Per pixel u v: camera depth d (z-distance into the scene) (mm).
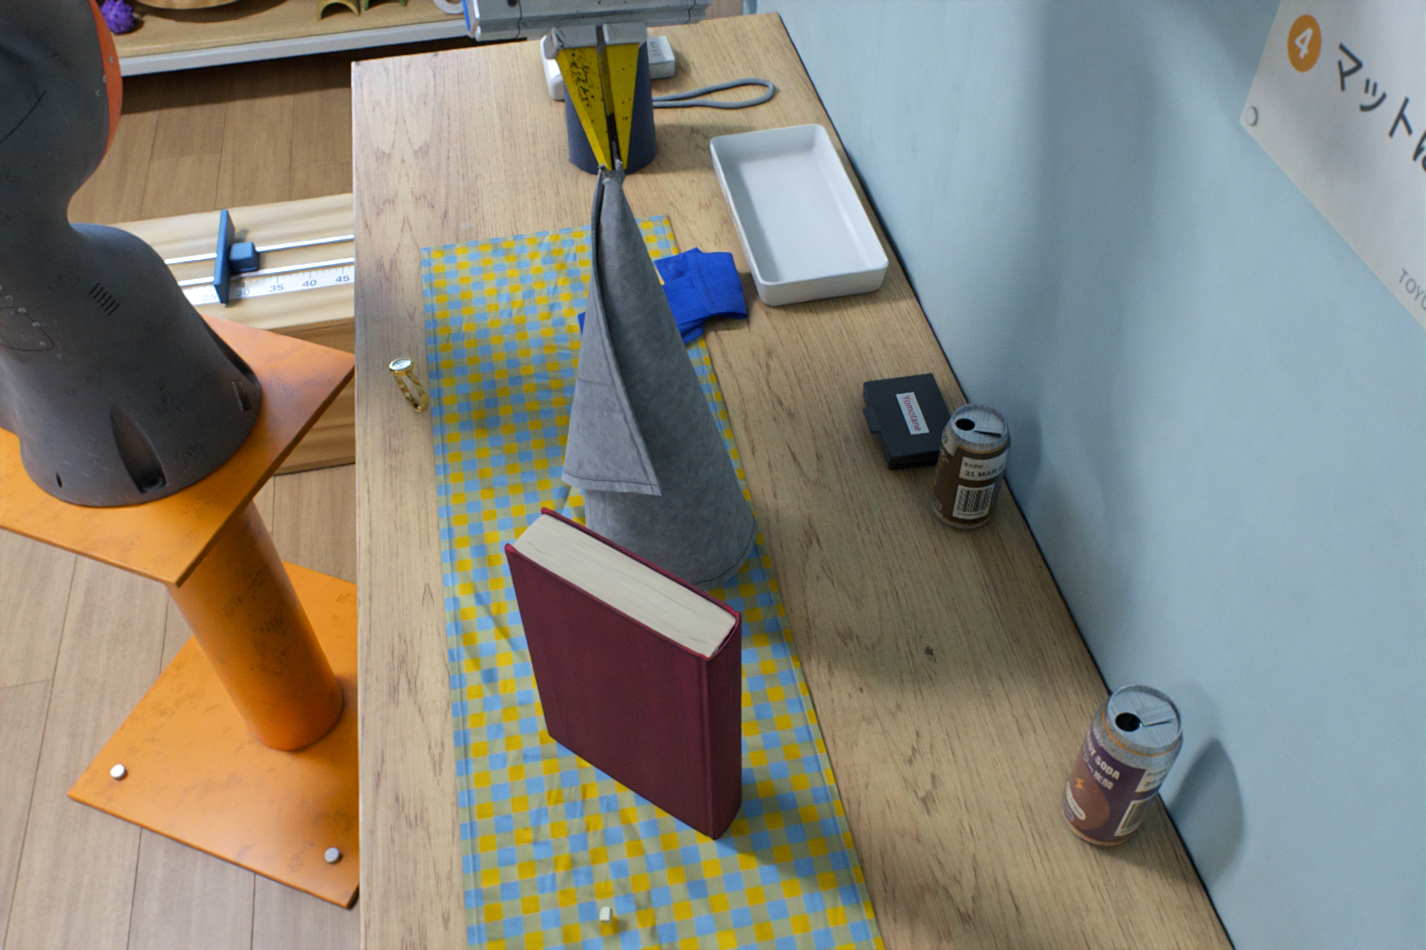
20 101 951
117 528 1182
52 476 1191
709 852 821
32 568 1911
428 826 839
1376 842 614
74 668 1785
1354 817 629
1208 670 755
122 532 1179
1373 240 544
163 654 1799
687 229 1281
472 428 1090
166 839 1604
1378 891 619
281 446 1251
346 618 1820
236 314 1825
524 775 861
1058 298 883
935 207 1114
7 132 946
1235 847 757
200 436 1207
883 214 1278
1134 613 844
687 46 1531
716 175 1344
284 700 1590
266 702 1581
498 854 823
